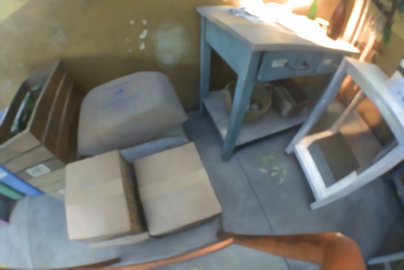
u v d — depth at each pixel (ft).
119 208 1.274
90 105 2.023
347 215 2.603
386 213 2.329
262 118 3.436
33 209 2.476
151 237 1.597
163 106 2.034
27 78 1.715
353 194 2.884
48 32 1.539
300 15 2.654
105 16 1.870
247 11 1.904
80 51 2.113
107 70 2.637
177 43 2.757
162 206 1.613
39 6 1.112
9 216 2.097
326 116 4.410
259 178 3.295
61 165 1.609
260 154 3.632
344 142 2.829
